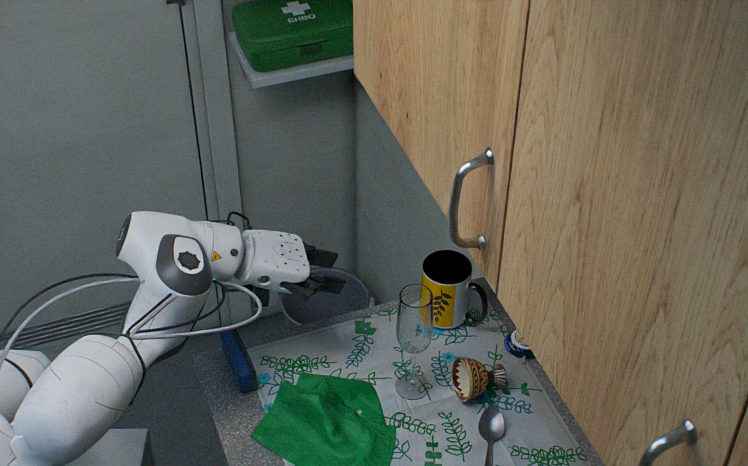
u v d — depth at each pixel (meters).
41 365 1.659
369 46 1.563
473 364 1.828
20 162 2.634
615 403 1.086
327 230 3.126
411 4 1.364
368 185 2.927
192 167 2.821
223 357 1.929
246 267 1.738
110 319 3.047
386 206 2.815
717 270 0.863
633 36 0.899
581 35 0.979
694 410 0.946
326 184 3.015
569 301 1.130
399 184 2.668
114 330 3.081
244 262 1.750
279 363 1.918
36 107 2.557
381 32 1.499
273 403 1.845
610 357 1.072
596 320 1.082
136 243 1.642
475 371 1.820
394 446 1.788
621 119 0.947
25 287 2.876
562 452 1.784
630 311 1.012
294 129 2.857
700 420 0.941
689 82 0.839
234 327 1.559
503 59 1.145
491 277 1.322
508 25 1.115
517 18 1.092
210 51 2.608
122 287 2.992
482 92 1.217
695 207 0.871
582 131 1.018
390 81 1.511
